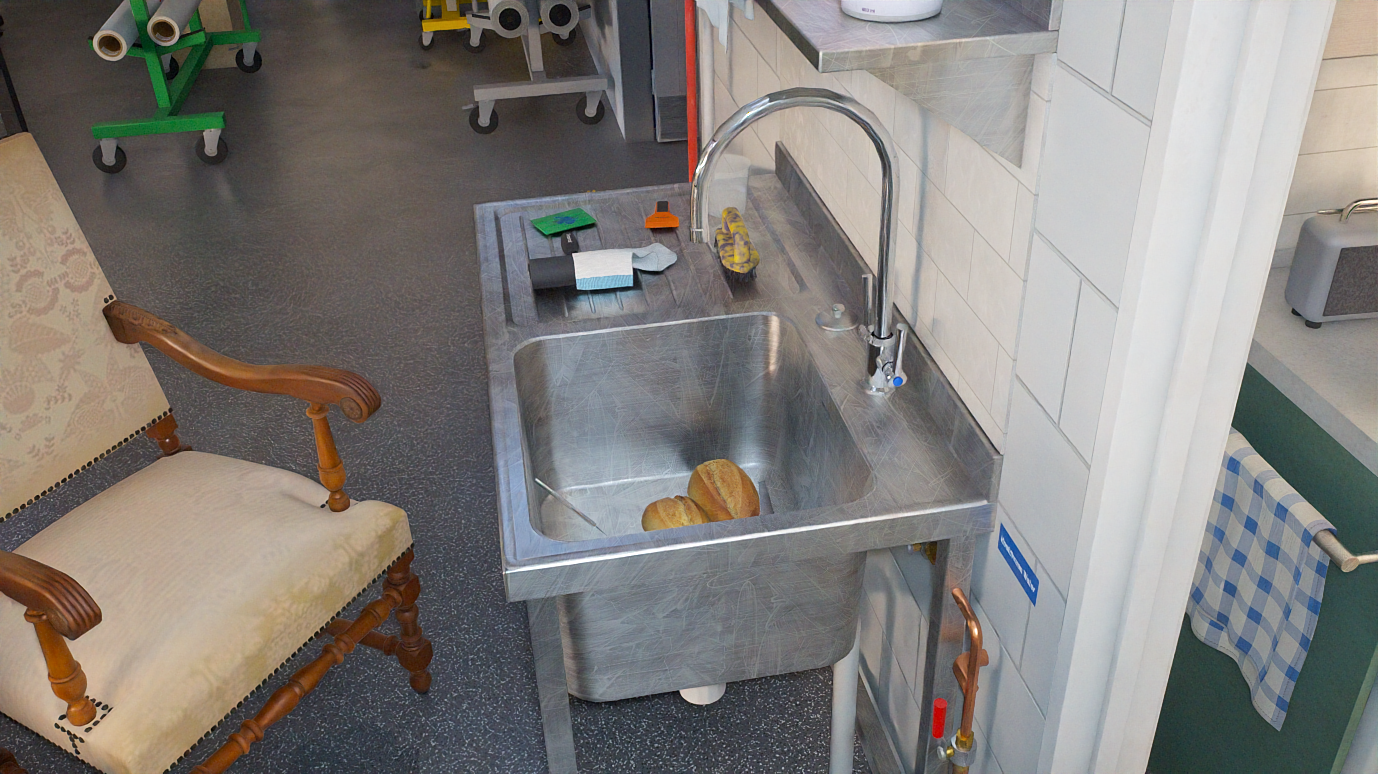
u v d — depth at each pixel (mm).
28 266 2081
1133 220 1080
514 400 1702
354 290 3981
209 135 4906
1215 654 1968
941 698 1546
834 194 2006
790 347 1888
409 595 2304
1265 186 1050
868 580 2110
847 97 1469
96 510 2154
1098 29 1100
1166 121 1008
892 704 2055
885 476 1524
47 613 1652
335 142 5156
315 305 3899
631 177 4728
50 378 2117
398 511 2225
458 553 2825
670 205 2275
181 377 3542
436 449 3188
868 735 2037
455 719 2393
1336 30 1702
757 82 2490
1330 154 1860
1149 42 1019
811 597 1558
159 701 1831
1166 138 1011
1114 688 1343
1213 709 1995
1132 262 1090
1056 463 1299
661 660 1572
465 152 5011
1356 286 1731
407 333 3724
